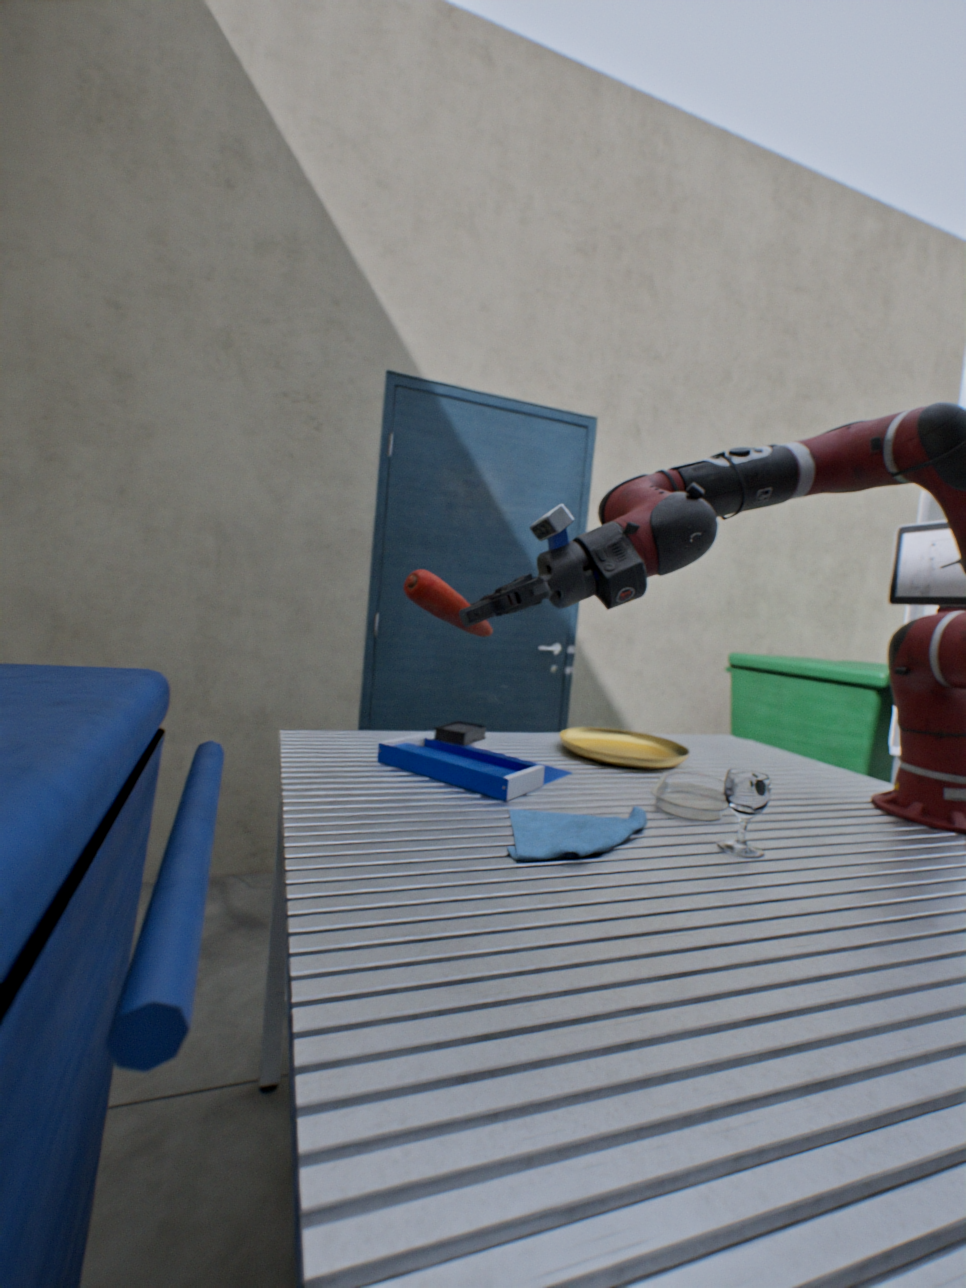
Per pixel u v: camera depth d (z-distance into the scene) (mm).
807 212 3063
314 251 2271
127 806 471
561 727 2808
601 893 675
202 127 2112
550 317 2624
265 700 2342
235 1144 1217
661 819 960
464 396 2517
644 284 2771
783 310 3061
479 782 998
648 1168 339
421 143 2375
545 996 491
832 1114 390
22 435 2005
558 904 642
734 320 2962
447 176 2420
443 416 2496
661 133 2738
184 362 2152
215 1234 1045
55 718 423
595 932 590
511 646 2689
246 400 2232
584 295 2671
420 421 2464
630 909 643
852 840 929
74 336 2032
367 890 636
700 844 866
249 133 2164
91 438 2073
